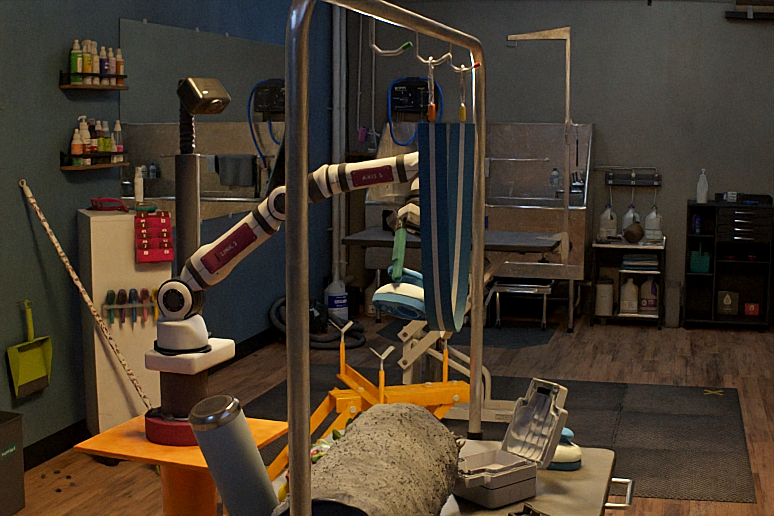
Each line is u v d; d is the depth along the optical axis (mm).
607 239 7471
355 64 8098
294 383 1169
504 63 7793
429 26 1654
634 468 4305
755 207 7021
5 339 4076
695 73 7426
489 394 5080
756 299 7455
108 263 4217
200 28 5666
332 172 2033
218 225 6024
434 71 7941
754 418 5035
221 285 6096
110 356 4264
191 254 2228
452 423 5005
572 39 7635
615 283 7775
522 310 7984
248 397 5496
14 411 4143
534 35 4722
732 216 7070
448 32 1784
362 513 1306
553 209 7141
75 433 4597
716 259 7170
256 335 6621
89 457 4436
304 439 1178
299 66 1124
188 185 2208
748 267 7444
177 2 5384
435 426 1696
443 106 7864
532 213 7184
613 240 7465
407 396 3727
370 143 8145
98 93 4689
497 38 7783
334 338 6916
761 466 4302
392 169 2012
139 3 4998
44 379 4261
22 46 4088
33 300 4264
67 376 4534
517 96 7798
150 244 4216
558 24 7648
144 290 4247
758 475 4189
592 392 5564
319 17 7500
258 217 2071
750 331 7206
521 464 1837
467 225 1856
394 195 8066
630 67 7548
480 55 2085
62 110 4410
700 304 7570
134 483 4128
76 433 4605
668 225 7617
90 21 4578
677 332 7198
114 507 3852
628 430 4855
